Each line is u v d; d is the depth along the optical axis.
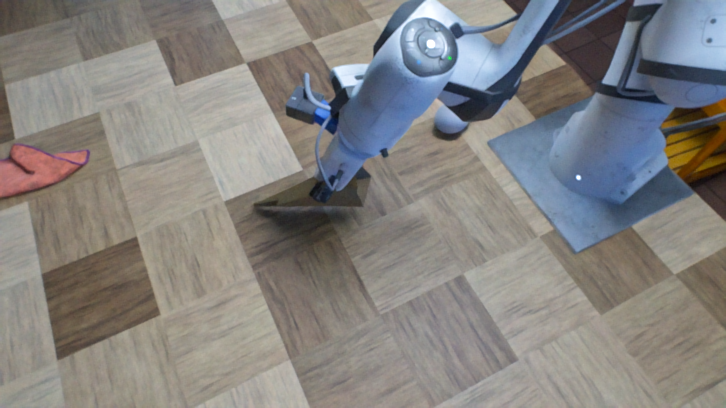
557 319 0.814
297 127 1.019
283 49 1.136
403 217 0.911
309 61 1.117
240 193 0.937
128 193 0.936
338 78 0.660
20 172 0.939
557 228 0.889
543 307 0.825
